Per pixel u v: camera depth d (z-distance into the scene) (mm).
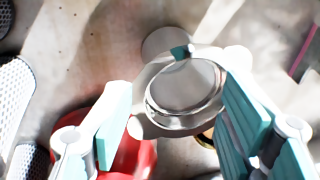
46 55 210
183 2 200
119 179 217
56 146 63
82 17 194
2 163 126
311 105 334
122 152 231
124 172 223
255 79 272
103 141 72
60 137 67
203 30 221
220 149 103
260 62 256
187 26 216
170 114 188
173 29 200
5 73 172
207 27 219
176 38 182
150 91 185
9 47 196
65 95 243
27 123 260
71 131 70
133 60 230
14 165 241
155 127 173
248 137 73
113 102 93
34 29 191
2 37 179
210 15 212
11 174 229
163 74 238
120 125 93
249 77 97
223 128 105
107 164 78
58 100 246
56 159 66
